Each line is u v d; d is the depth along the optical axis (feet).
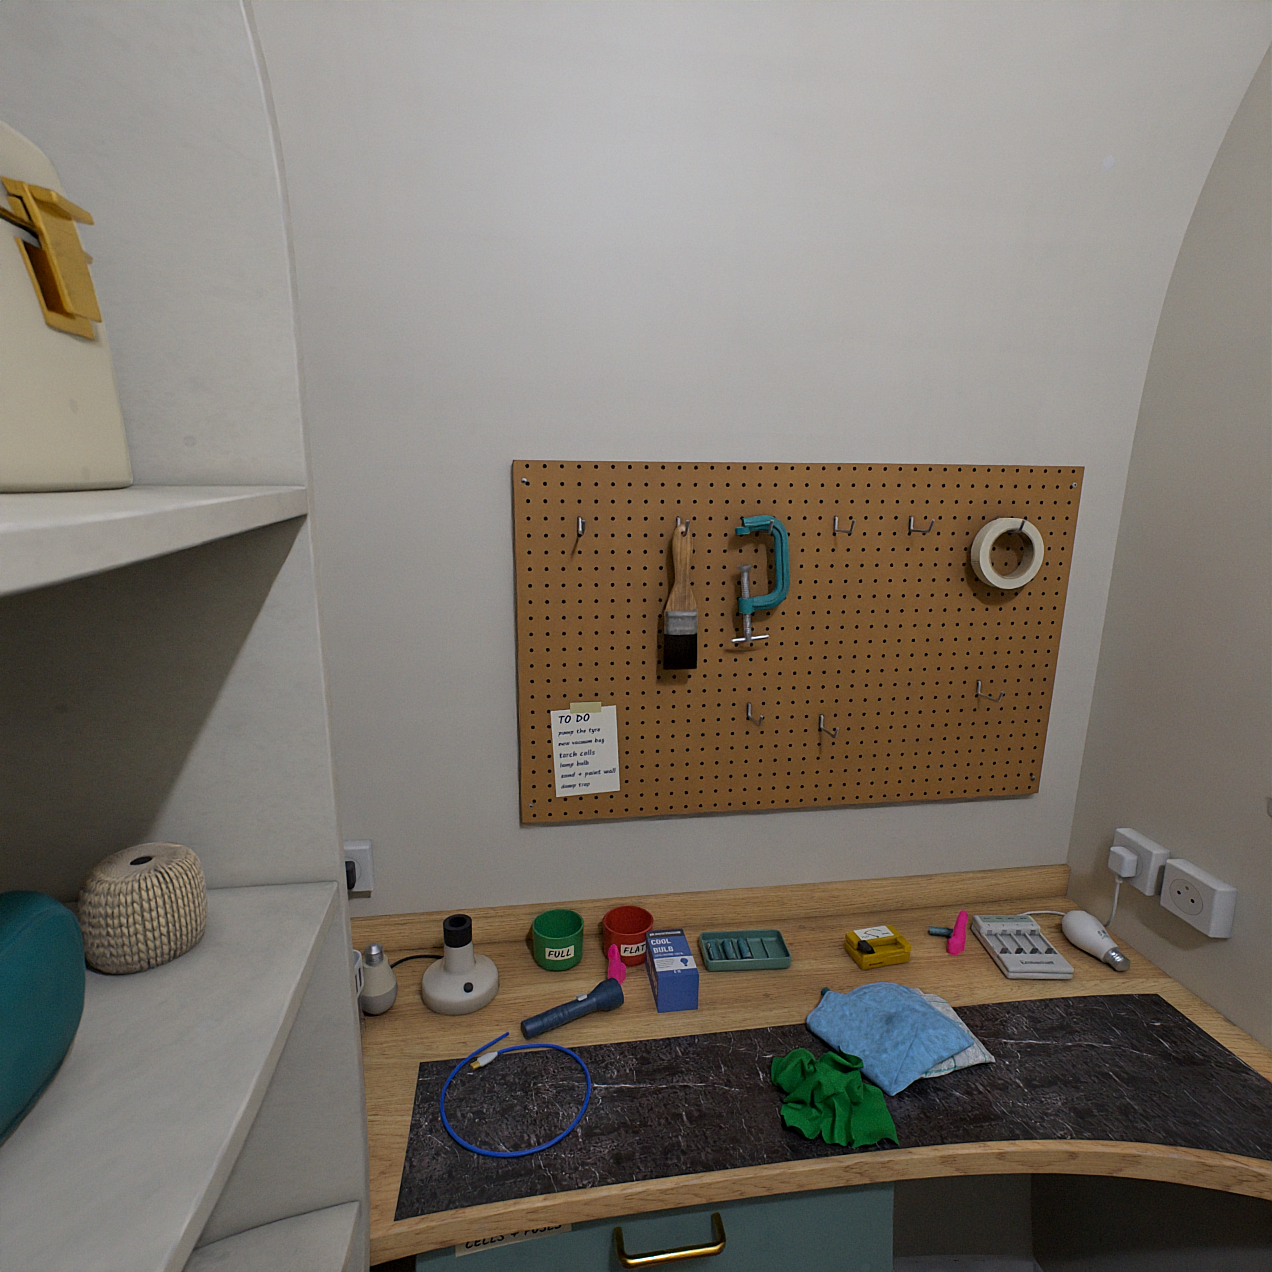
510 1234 2.939
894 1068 3.293
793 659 4.156
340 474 3.663
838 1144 3.058
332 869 2.221
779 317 3.798
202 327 1.849
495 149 3.440
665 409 3.819
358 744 3.983
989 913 4.636
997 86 3.709
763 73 3.535
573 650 3.958
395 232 3.457
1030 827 4.740
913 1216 5.326
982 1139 3.110
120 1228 1.300
